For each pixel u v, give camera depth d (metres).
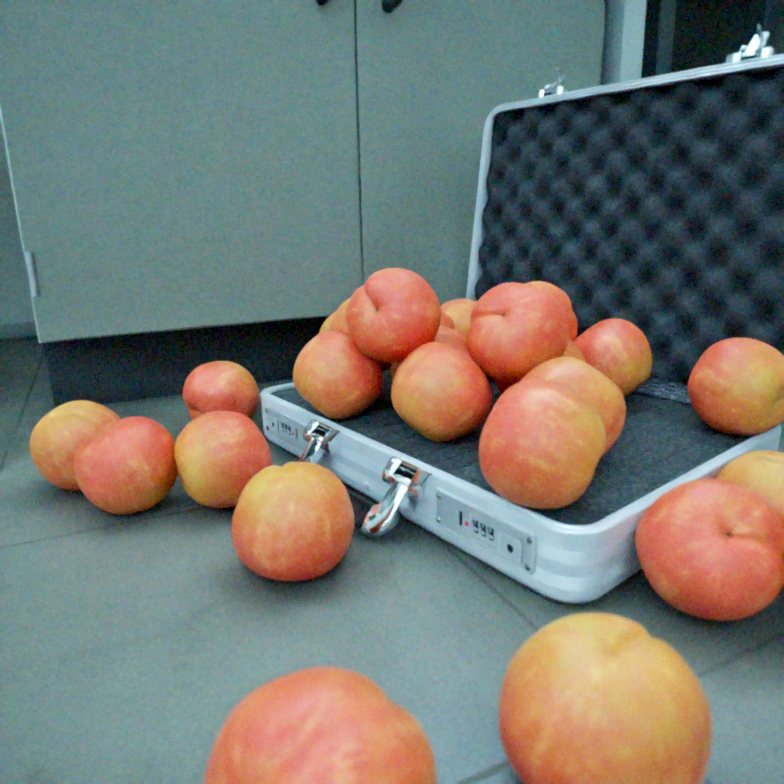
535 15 0.883
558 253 0.756
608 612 0.380
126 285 0.742
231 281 0.794
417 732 0.214
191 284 0.774
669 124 0.631
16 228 1.277
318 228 0.826
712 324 0.608
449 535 0.453
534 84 0.911
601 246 0.701
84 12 0.655
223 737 0.207
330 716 0.202
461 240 0.924
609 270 0.699
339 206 0.831
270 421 0.651
